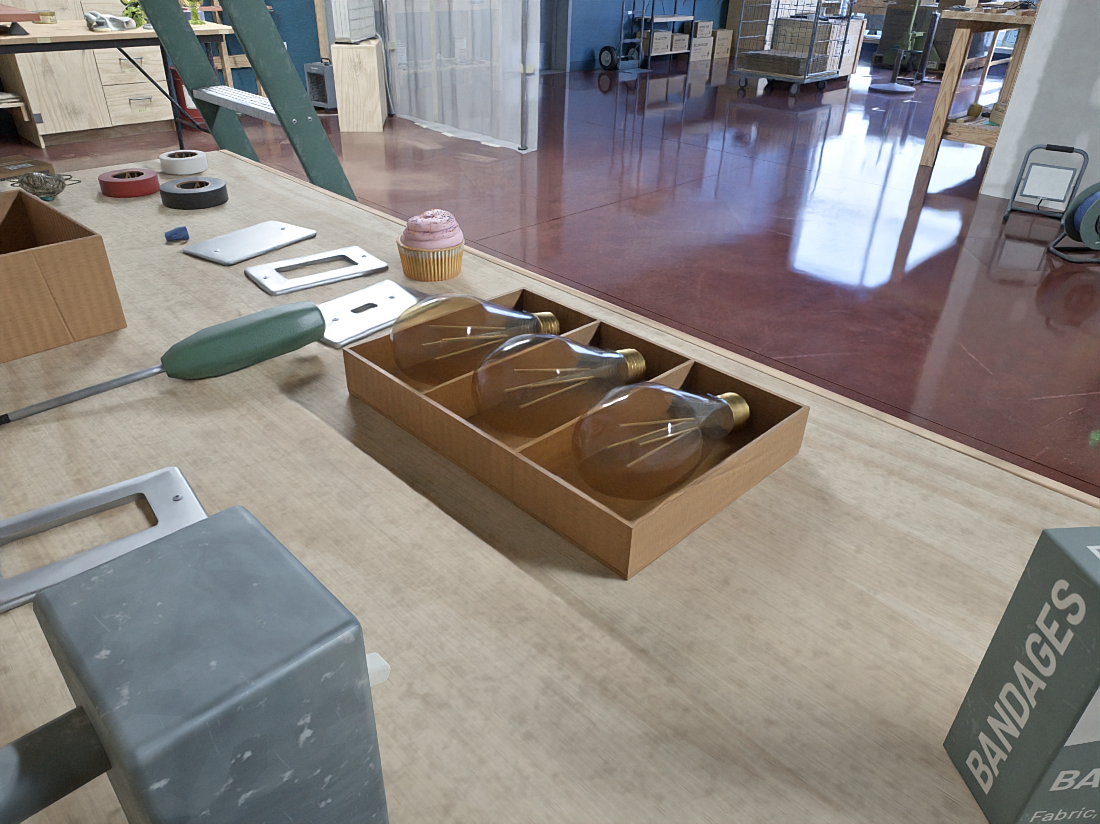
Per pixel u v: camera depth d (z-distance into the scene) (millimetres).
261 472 443
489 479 431
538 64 8363
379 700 311
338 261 738
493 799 277
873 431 498
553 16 8246
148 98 5091
